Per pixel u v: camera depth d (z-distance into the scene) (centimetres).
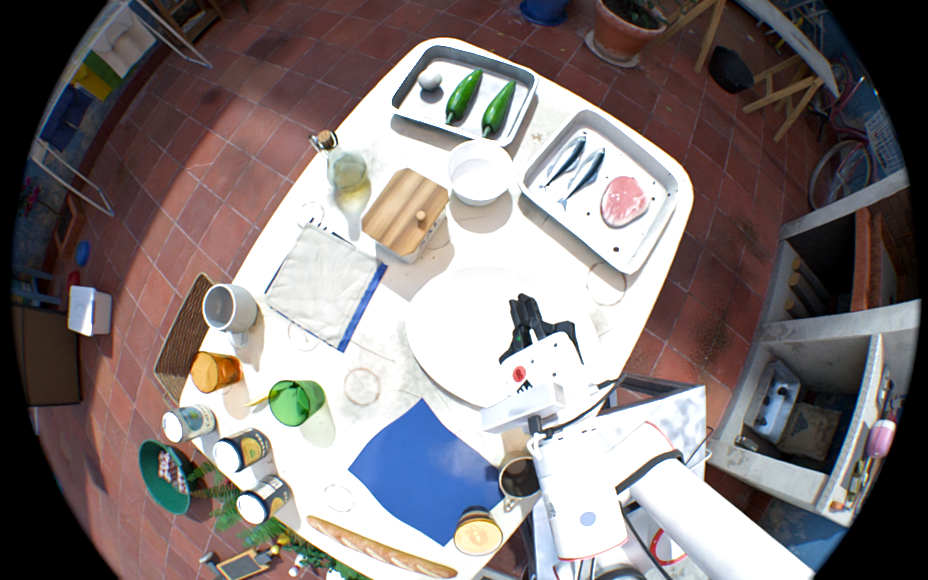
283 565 109.3
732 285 132.9
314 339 58.0
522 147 64.1
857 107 107.3
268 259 60.0
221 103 143.6
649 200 61.4
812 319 92.2
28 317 69.6
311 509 52.9
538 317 43.2
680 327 129.6
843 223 88.8
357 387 57.0
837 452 75.8
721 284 132.9
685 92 149.2
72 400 102.6
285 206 61.6
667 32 140.2
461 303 58.8
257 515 42.0
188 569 102.3
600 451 32.5
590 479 30.0
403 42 148.9
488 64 65.1
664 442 37.6
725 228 137.1
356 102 142.5
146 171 137.6
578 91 145.7
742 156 144.4
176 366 111.7
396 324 58.7
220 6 160.7
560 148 63.8
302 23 152.7
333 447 55.1
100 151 140.5
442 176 62.8
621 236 61.4
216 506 112.5
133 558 96.0
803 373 110.2
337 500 53.5
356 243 60.7
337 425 55.8
